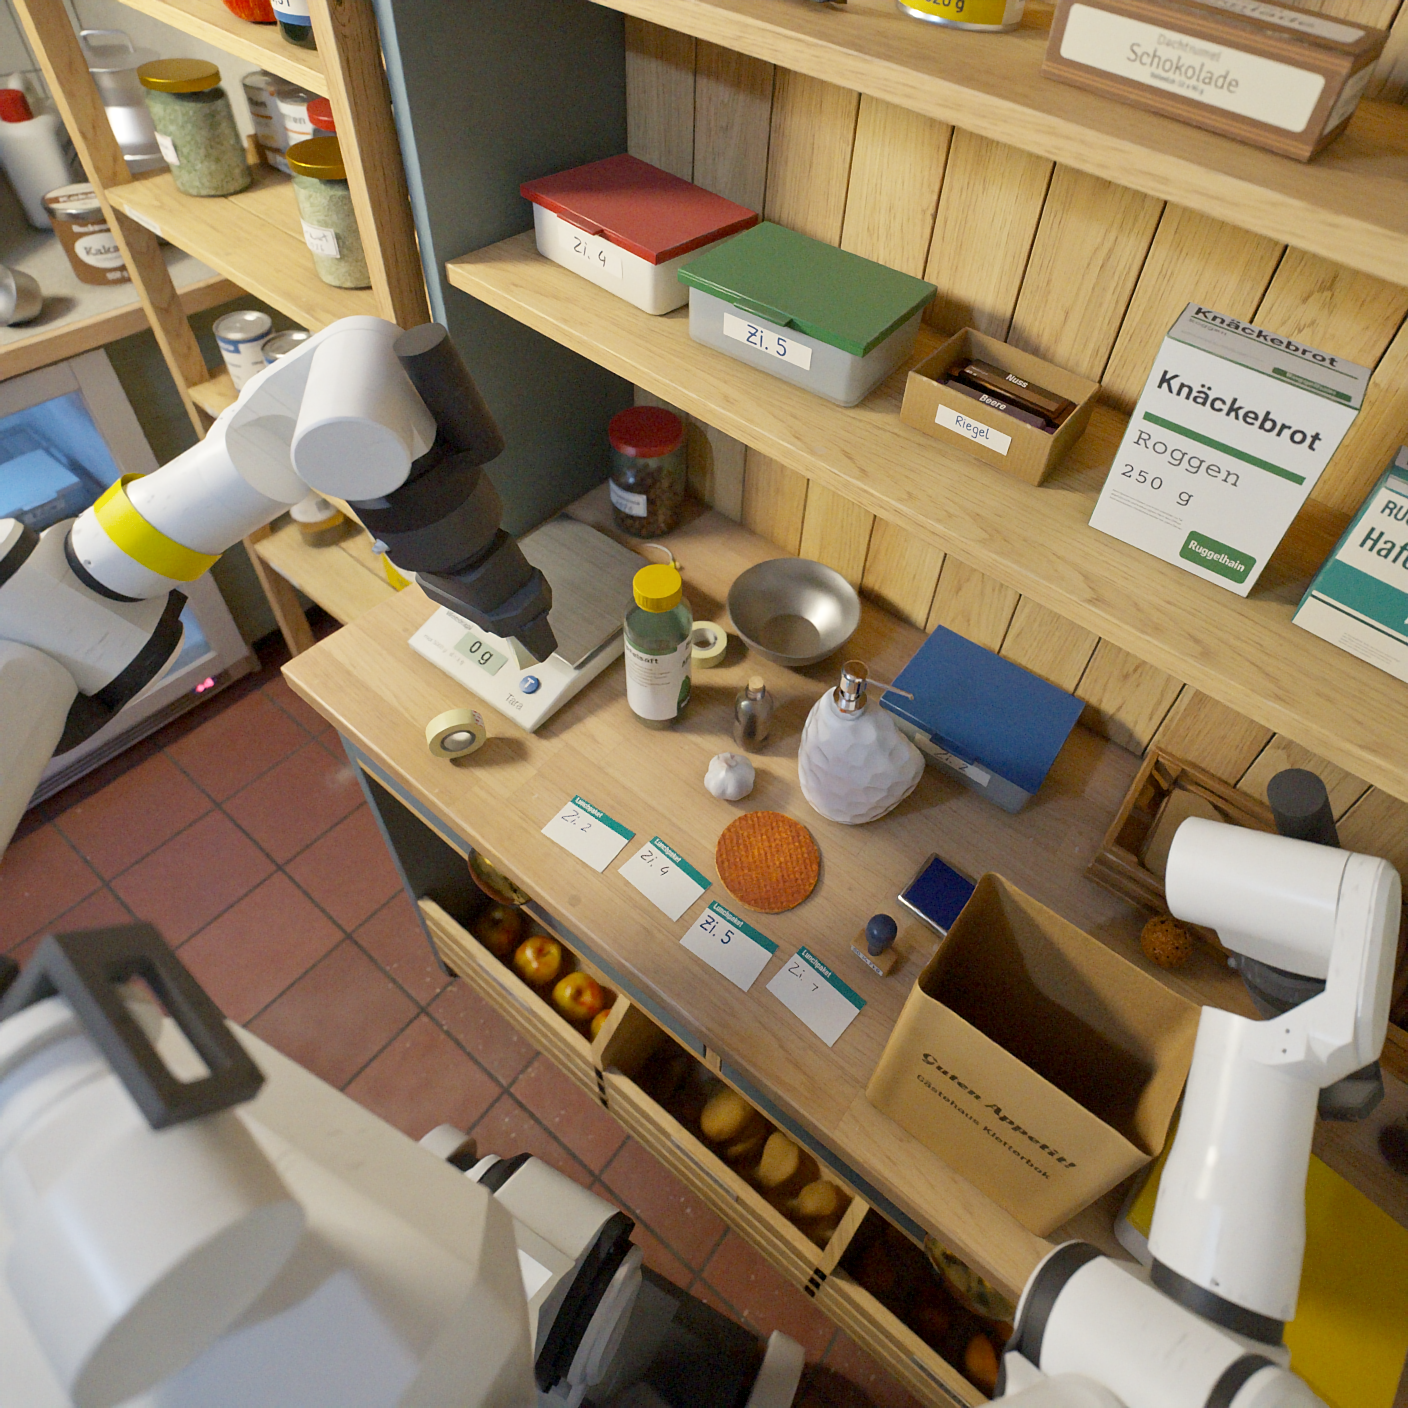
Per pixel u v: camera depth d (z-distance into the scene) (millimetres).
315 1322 333
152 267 1280
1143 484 659
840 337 732
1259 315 717
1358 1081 609
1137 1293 457
